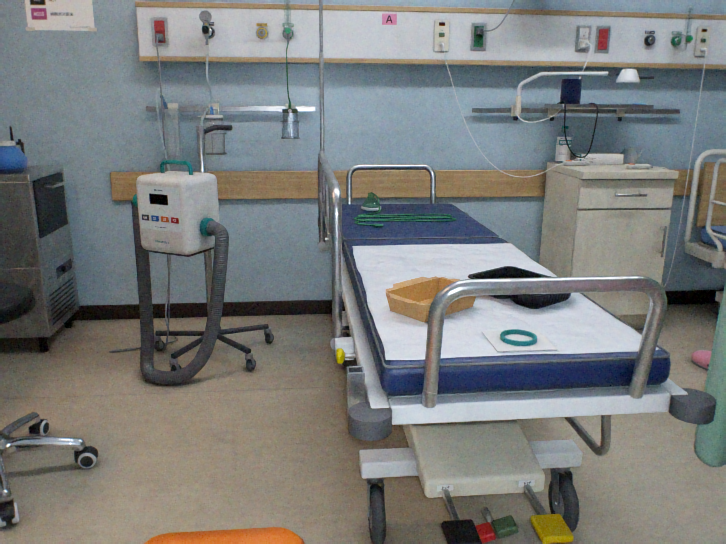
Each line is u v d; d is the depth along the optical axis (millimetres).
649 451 2057
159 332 2817
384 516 1558
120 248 3177
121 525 1684
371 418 1111
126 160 3068
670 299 3554
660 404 1205
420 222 2497
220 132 3008
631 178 2865
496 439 1630
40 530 1659
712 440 1292
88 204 3105
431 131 3179
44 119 2982
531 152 3259
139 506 1764
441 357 1183
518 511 1754
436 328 1074
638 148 3310
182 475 1912
